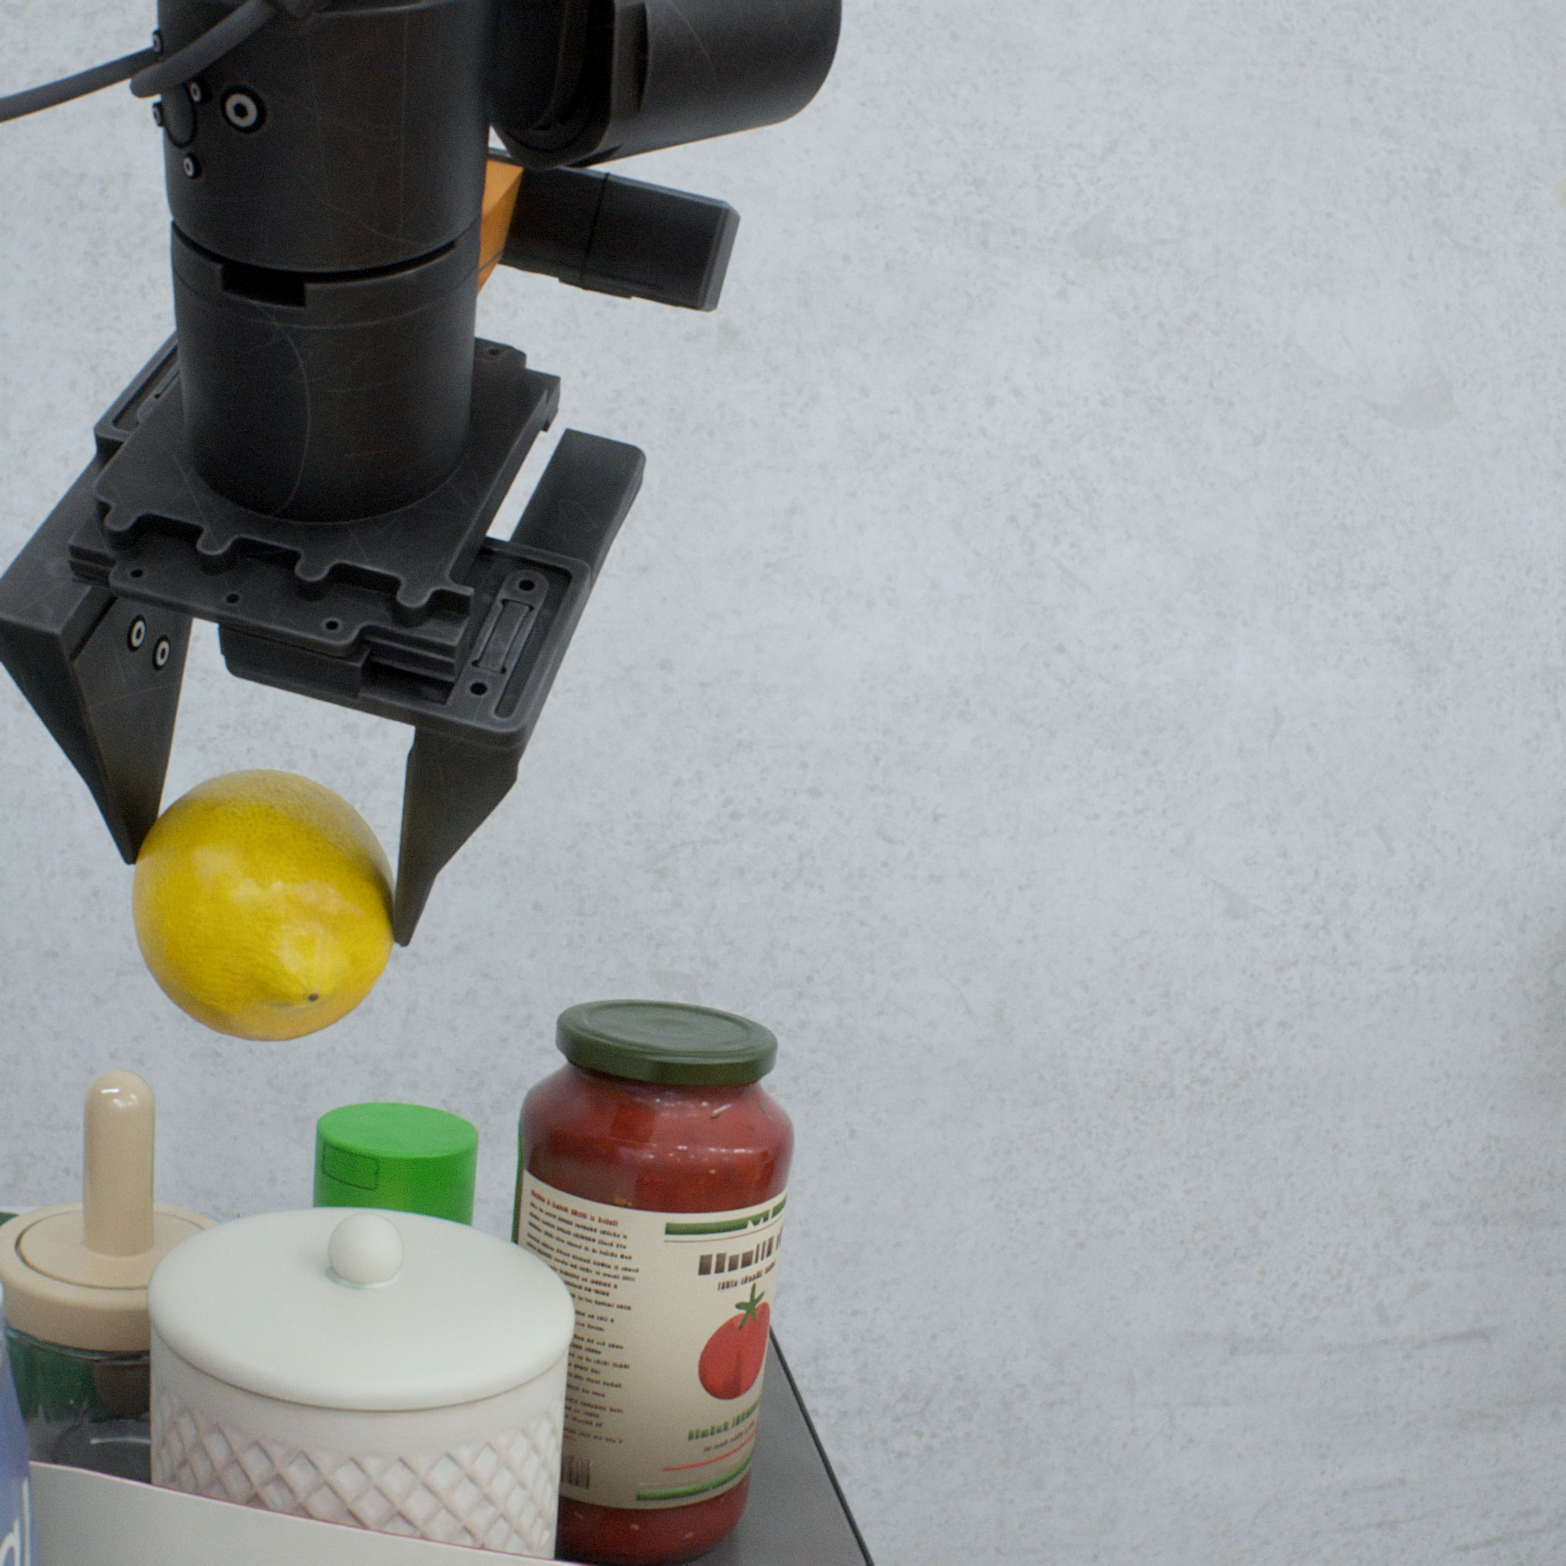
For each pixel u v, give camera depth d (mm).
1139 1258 930
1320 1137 943
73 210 748
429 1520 327
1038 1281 919
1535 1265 991
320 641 271
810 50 269
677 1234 423
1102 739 884
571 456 342
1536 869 950
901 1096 888
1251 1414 961
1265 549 889
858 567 847
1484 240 893
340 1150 559
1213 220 860
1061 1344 927
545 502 331
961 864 878
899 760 864
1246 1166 935
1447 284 892
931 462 847
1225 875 908
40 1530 277
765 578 839
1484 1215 976
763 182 812
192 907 313
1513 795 940
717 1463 442
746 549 835
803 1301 893
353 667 277
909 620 855
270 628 271
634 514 822
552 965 843
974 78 825
